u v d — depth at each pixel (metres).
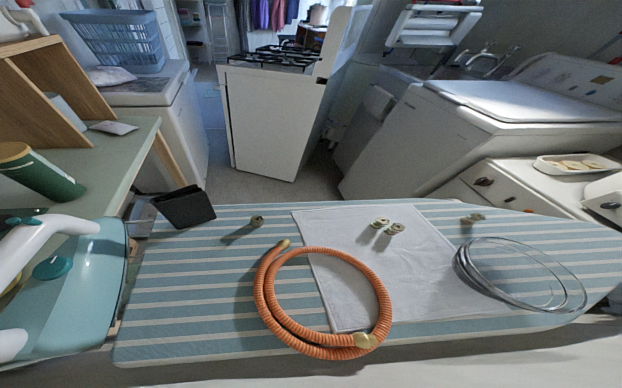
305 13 2.535
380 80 1.220
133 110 0.907
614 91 0.661
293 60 1.138
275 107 1.128
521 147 0.674
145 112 0.920
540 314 0.265
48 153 0.688
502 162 0.652
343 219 0.369
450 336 0.245
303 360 0.272
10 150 0.404
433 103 0.790
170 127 1.003
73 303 0.216
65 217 0.240
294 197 1.588
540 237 0.353
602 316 0.453
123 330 0.240
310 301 0.269
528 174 0.609
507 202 0.625
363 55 1.417
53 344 0.190
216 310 0.258
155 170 1.300
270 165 1.585
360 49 1.709
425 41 1.071
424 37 1.079
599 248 0.340
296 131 1.221
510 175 0.620
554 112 0.626
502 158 0.669
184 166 1.282
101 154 0.692
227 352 0.228
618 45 0.722
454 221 0.373
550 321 0.259
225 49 4.555
